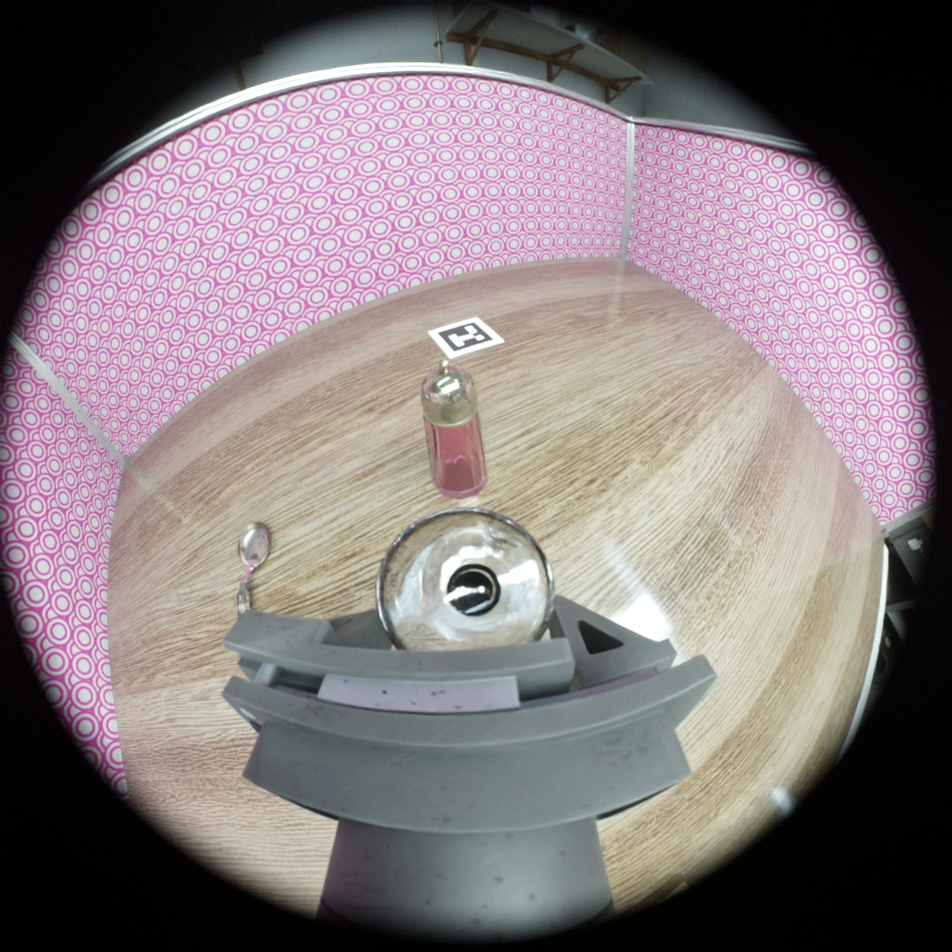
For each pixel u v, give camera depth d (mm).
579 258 760
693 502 309
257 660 59
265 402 465
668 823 81
